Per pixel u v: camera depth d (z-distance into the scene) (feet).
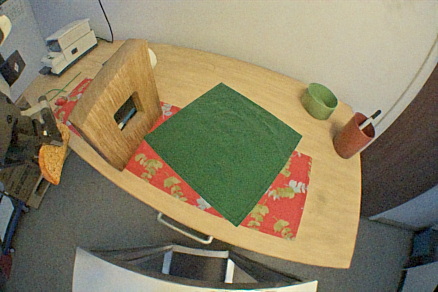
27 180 2.570
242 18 1.335
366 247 2.538
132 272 0.554
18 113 0.292
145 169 0.983
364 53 0.963
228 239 0.779
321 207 0.857
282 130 1.175
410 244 1.910
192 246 2.997
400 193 1.778
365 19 0.730
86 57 1.820
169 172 0.981
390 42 0.695
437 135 0.689
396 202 2.007
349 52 1.057
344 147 0.992
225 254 2.561
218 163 1.020
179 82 1.434
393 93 0.989
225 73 1.524
